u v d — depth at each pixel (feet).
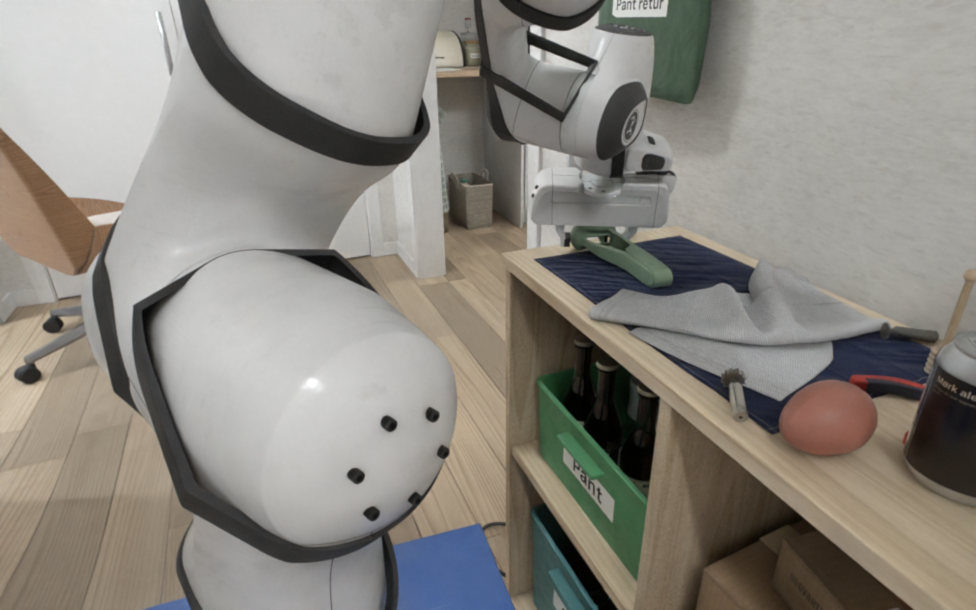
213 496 0.744
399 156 0.943
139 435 5.911
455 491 5.183
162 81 8.281
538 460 3.366
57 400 6.476
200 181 0.899
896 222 2.306
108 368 0.926
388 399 0.725
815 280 2.693
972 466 1.376
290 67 0.783
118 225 0.945
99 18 7.784
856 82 2.360
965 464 1.383
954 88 2.065
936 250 2.190
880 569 1.306
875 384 1.845
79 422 6.115
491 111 2.342
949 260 2.156
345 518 0.730
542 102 2.169
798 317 2.238
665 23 3.040
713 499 2.235
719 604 2.145
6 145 5.606
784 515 2.486
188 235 0.930
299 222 1.047
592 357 3.460
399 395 0.736
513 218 12.168
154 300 0.837
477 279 9.500
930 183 2.171
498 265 10.052
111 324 0.918
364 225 10.185
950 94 2.077
